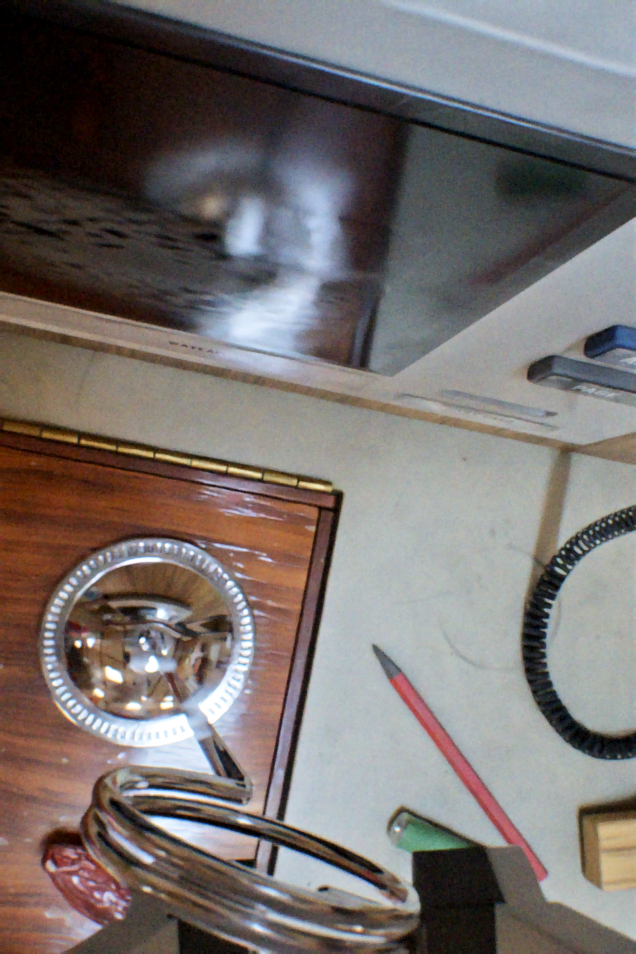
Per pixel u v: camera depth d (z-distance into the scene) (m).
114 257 0.192
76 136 0.143
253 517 0.415
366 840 0.410
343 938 0.095
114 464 0.406
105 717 0.388
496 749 0.426
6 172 0.161
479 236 0.154
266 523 0.416
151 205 0.165
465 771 0.415
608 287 0.171
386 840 0.411
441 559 0.431
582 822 0.425
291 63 0.114
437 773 0.419
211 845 0.396
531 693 0.433
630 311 0.181
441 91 0.117
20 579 0.392
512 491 0.442
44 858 0.368
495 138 0.124
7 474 0.396
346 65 0.115
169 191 0.158
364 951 0.095
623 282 0.168
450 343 0.222
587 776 0.434
